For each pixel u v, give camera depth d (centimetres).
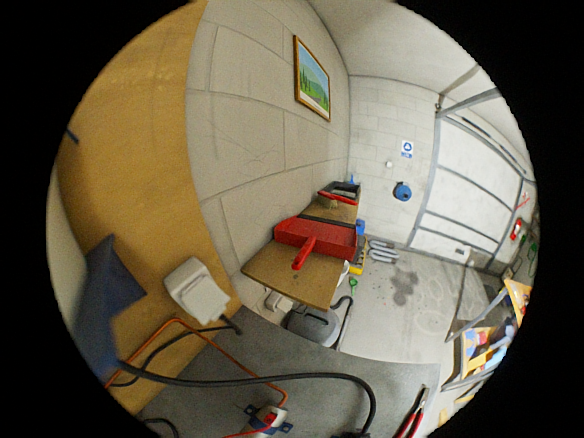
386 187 154.7
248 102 21.6
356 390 13.9
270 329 29.4
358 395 12.6
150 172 10.6
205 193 21.4
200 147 17.5
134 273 10.1
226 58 11.2
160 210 13.3
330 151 83.9
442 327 63.6
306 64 30.3
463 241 109.1
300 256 30.3
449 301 83.9
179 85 7.9
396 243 180.2
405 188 127.1
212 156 20.2
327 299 27.0
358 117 127.6
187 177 15.8
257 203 35.1
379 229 186.1
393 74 63.9
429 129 86.1
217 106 16.5
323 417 9.2
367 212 184.7
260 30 9.8
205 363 18.6
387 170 143.9
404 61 34.3
